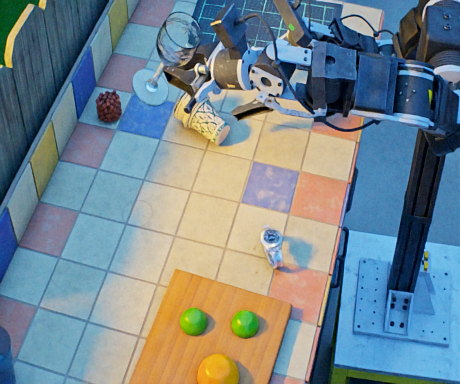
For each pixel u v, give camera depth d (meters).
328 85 1.205
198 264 1.581
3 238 1.532
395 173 2.947
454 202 2.866
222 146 1.763
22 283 1.553
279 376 1.436
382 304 2.030
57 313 1.514
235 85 1.255
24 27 1.534
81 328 1.494
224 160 1.739
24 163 1.588
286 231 1.627
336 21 1.730
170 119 1.812
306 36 1.617
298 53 1.210
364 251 2.141
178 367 1.426
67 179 1.709
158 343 1.455
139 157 1.745
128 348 1.470
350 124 1.801
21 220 1.600
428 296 1.964
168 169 1.725
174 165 1.731
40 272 1.568
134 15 2.031
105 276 1.565
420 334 1.977
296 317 1.509
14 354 1.459
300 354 1.462
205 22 2.006
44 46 1.640
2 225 1.518
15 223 1.575
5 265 1.559
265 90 1.233
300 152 1.752
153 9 2.045
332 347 2.381
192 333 1.460
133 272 1.570
